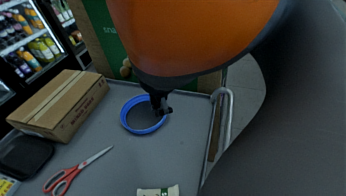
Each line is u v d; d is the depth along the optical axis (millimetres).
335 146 55
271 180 59
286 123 78
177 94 723
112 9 99
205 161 491
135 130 565
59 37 1847
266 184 59
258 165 67
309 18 120
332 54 102
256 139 83
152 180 481
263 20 101
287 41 133
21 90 1573
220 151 1410
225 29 89
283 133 73
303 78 104
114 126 621
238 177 71
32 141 577
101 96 718
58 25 1815
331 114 68
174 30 85
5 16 1563
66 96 612
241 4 80
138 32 92
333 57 100
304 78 103
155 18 79
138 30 90
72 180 491
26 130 577
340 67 93
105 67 856
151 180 481
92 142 578
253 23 96
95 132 606
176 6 73
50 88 649
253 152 76
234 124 1593
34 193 471
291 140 67
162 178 484
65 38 1918
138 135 589
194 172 491
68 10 1998
